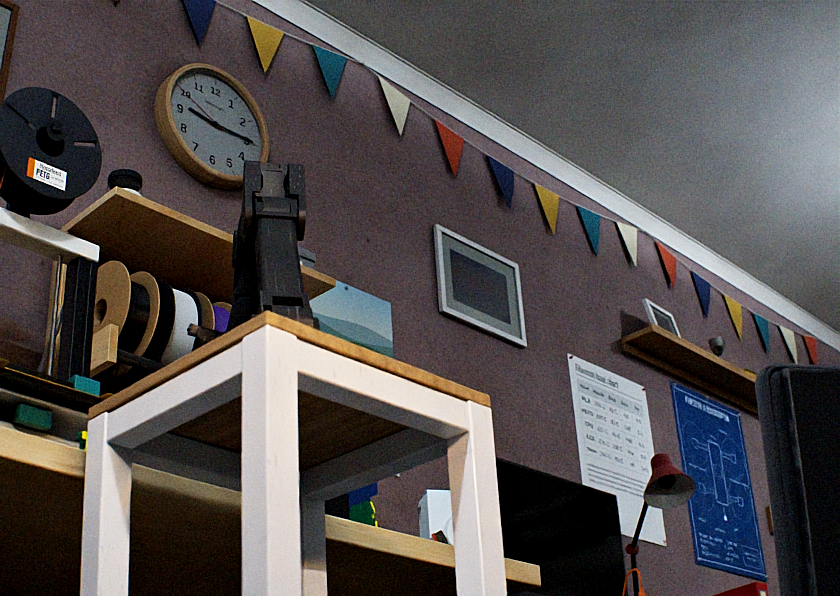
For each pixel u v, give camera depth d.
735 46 3.392
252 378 1.178
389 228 3.119
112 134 2.523
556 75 3.475
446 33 3.284
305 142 2.995
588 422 3.473
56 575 1.749
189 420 1.297
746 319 4.573
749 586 3.157
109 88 2.564
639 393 3.751
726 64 3.465
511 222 3.566
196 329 1.861
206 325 2.235
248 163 1.701
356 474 1.481
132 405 1.323
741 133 3.781
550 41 3.338
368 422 1.428
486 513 1.333
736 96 3.606
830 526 1.420
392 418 1.323
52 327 1.849
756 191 4.093
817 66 3.488
